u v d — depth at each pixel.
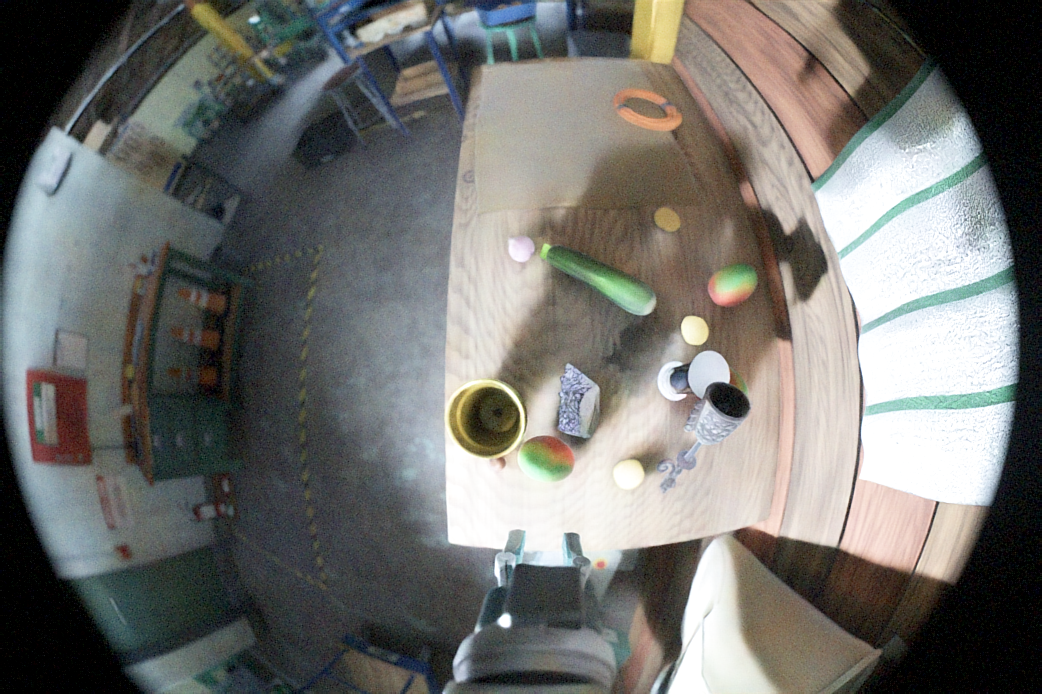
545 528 0.402
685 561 0.609
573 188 0.485
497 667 0.058
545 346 0.449
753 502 0.341
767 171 0.332
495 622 0.088
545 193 0.490
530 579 0.099
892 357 0.095
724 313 0.407
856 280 0.139
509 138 0.528
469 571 1.181
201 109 2.329
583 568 0.142
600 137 0.495
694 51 0.386
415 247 1.508
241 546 1.436
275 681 0.980
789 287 0.339
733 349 0.396
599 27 1.702
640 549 1.072
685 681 0.142
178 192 3.162
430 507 1.270
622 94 0.491
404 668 0.861
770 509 0.331
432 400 1.355
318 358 1.510
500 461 0.411
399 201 1.589
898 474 0.065
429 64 1.341
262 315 1.673
